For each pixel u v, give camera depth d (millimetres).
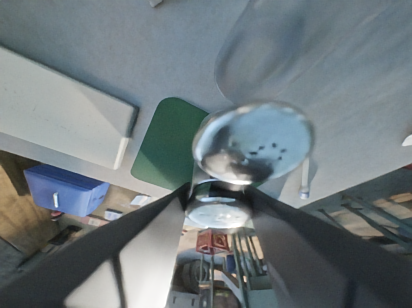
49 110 133
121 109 126
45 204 346
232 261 1865
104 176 219
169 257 55
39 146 185
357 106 119
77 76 121
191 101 128
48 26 100
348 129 133
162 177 204
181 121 139
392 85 107
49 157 199
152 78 117
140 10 90
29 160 311
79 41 104
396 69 100
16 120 145
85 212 370
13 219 384
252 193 70
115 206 473
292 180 189
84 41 104
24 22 99
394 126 128
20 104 132
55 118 139
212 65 107
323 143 146
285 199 221
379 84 107
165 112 134
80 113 133
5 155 262
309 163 166
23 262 589
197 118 135
